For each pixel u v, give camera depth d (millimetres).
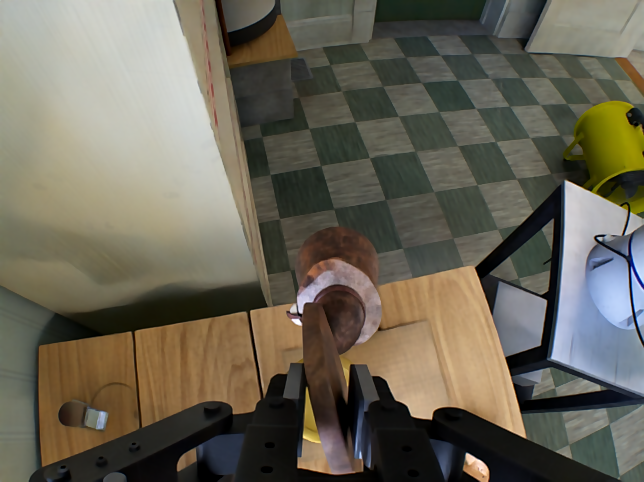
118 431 391
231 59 1335
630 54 1857
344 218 1464
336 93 1749
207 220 350
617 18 1502
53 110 195
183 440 84
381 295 430
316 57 1878
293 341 418
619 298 521
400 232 1420
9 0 127
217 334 429
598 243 609
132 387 411
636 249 476
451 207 1445
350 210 1476
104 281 435
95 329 612
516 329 987
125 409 401
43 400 410
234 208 339
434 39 1901
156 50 177
